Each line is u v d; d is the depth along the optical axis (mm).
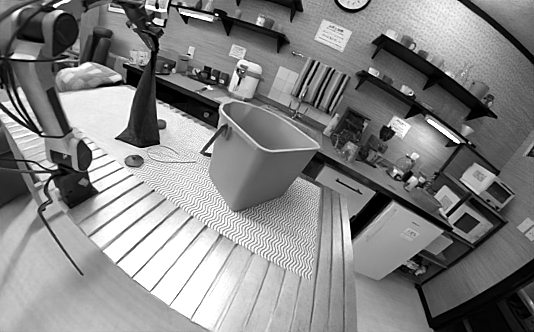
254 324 318
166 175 583
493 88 909
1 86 1354
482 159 1118
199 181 625
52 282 588
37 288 528
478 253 1024
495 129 1009
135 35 1686
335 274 496
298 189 822
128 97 955
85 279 689
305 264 494
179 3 1254
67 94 724
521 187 860
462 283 1030
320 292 430
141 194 480
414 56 920
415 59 951
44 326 440
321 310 386
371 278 1412
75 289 628
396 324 1056
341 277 492
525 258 658
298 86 1383
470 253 1095
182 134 840
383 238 1162
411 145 1346
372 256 1258
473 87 892
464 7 778
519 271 656
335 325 358
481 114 931
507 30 692
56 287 583
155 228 427
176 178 591
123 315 653
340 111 1442
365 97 1329
